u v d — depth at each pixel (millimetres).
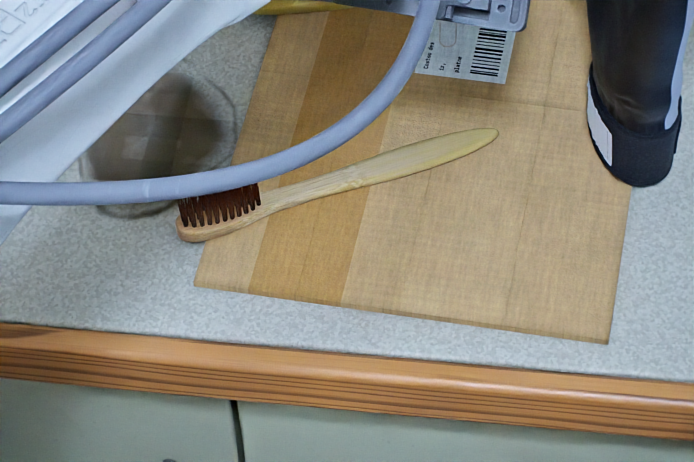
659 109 1005
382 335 1005
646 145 1027
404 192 1058
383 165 1063
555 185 1057
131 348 1005
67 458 1124
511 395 985
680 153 1075
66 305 1024
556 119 1087
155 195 613
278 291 1019
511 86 1104
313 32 1135
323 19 1141
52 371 1021
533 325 1000
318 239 1039
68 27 620
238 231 1045
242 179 624
